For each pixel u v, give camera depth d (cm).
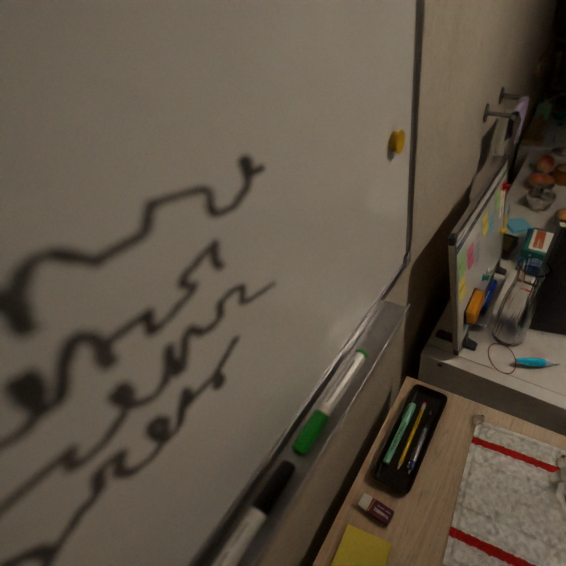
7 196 11.0
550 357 76.9
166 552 22.9
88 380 14.8
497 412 67.8
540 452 61.7
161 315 17.0
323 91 23.1
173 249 16.6
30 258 11.9
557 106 214.5
